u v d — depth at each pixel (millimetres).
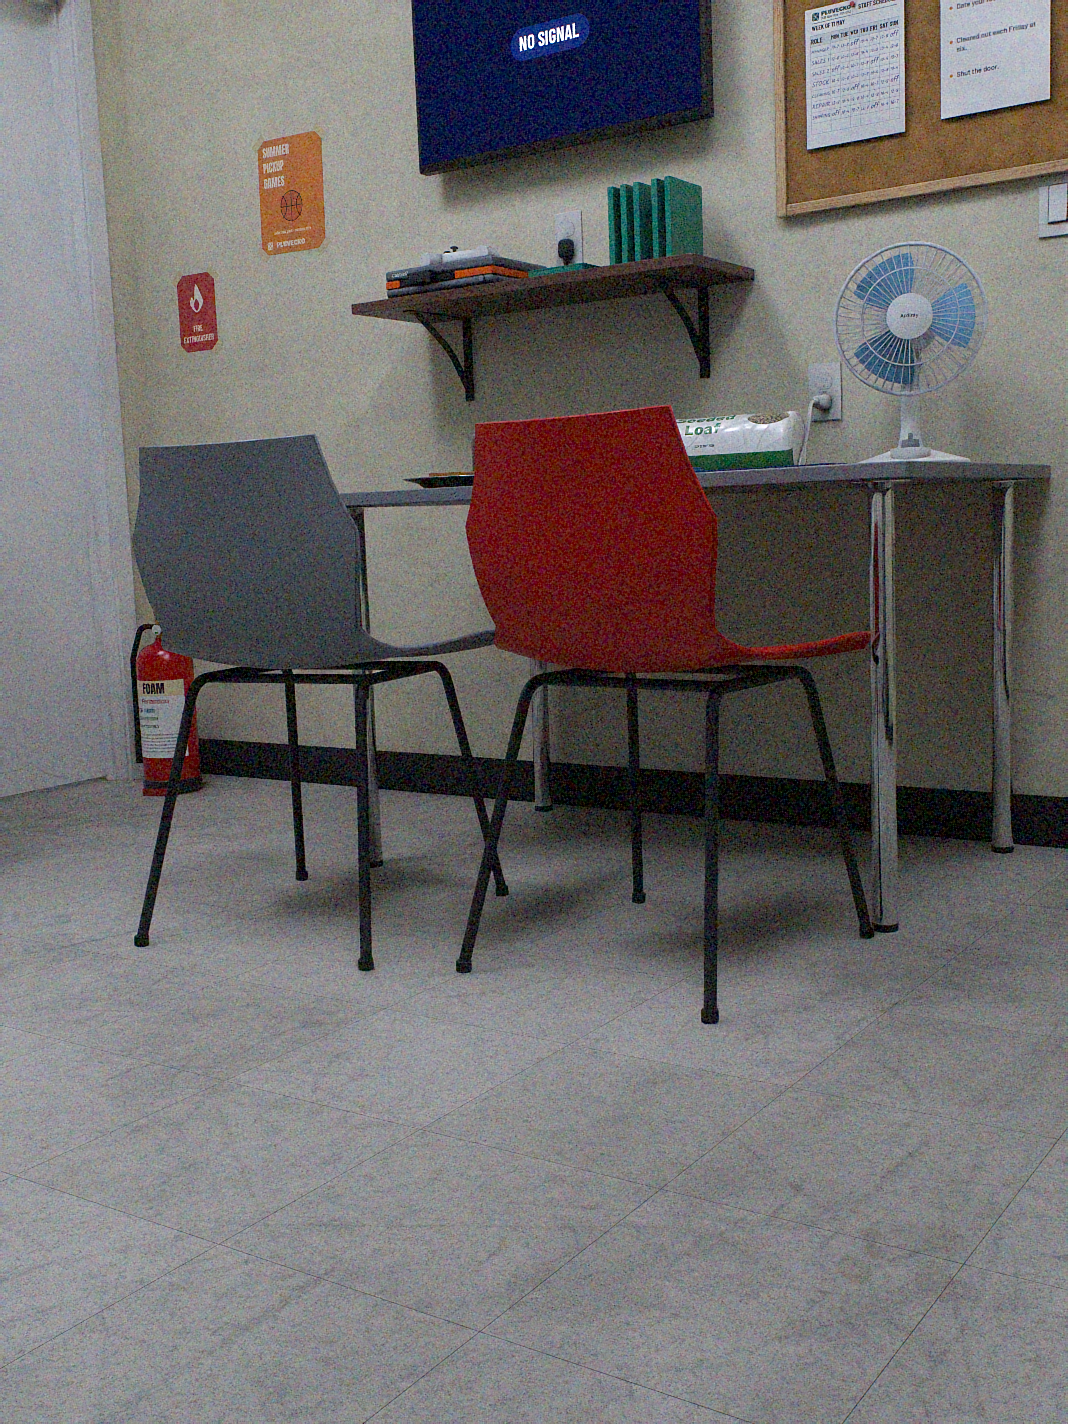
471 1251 1375
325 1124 1683
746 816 3249
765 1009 2012
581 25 3135
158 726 3839
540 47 3196
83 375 4004
